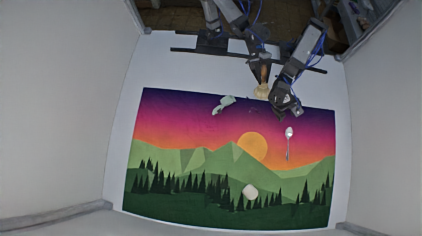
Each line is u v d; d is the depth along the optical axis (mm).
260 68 696
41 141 444
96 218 645
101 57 747
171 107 969
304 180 870
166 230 730
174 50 1042
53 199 484
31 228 316
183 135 933
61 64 500
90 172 752
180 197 857
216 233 781
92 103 739
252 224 820
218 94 986
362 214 676
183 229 781
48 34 399
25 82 351
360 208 707
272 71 1023
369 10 1232
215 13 810
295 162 895
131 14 899
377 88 713
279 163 895
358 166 816
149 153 910
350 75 970
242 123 947
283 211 833
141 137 930
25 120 368
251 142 923
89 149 743
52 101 486
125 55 974
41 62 402
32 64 365
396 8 456
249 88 996
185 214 836
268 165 894
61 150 550
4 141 284
